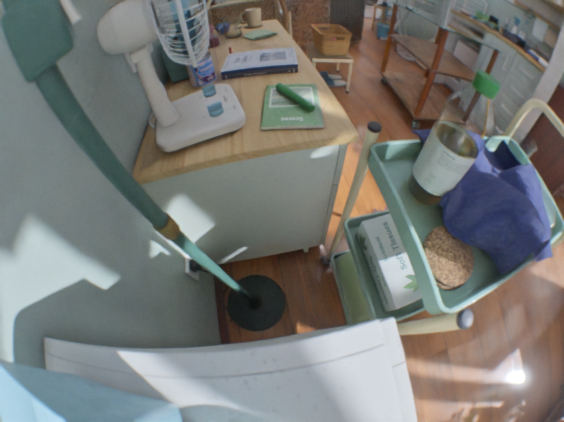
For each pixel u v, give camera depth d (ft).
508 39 2.378
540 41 1.896
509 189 0.748
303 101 1.409
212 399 0.362
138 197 0.637
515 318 2.216
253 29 2.714
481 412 1.560
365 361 0.398
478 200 0.883
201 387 0.375
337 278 2.406
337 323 2.599
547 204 0.861
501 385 1.699
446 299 0.806
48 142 0.557
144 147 1.399
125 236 1.127
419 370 2.161
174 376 0.385
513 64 2.529
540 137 2.340
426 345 2.321
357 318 2.065
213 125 1.295
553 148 2.073
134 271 1.143
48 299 0.470
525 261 0.725
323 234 2.663
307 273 2.952
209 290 2.430
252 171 1.492
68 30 0.190
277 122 1.378
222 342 2.295
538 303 2.212
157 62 1.714
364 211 3.383
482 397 1.702
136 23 0.669
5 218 0.328
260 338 2.541
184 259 1.954
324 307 2.713
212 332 2.144
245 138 1.356
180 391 0.366
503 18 2.654
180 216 1.758
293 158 1.462
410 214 1.028
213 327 2.219
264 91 1.640
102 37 0.637
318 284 2.870
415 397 1.970
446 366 2.116
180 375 0.386
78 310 0.618
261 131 1.382
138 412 0.232
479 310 2.432
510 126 1.136
